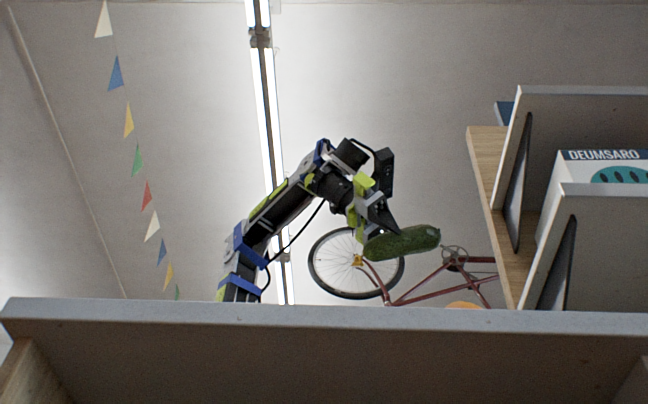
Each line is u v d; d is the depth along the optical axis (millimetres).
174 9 3104
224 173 3877
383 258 929
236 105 3504
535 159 1141
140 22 3164
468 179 3819
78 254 4509
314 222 4155
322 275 4551
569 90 1036
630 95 1025
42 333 589
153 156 3804
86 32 3219
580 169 943
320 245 3802
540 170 1159
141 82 3423
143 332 579
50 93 3504
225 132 3645
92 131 3686
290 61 3285
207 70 3349
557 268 897
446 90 3369
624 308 992
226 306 581
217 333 575
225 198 4033
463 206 3985
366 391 638
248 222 1160
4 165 3916
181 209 4125
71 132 3699
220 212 4128
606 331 552
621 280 943
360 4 3027
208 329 571
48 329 583
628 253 899
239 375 627
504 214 1214
